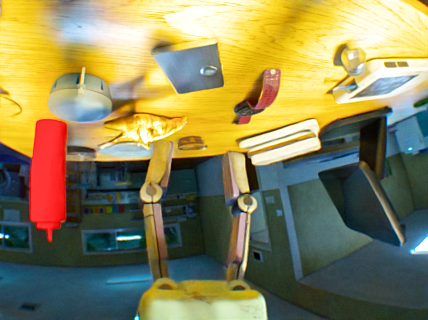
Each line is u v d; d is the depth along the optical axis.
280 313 2.536
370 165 0.617
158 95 0.302
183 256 6.514
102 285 4.075
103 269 5.297
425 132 4.220
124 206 6.684
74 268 5.124
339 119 0.605
